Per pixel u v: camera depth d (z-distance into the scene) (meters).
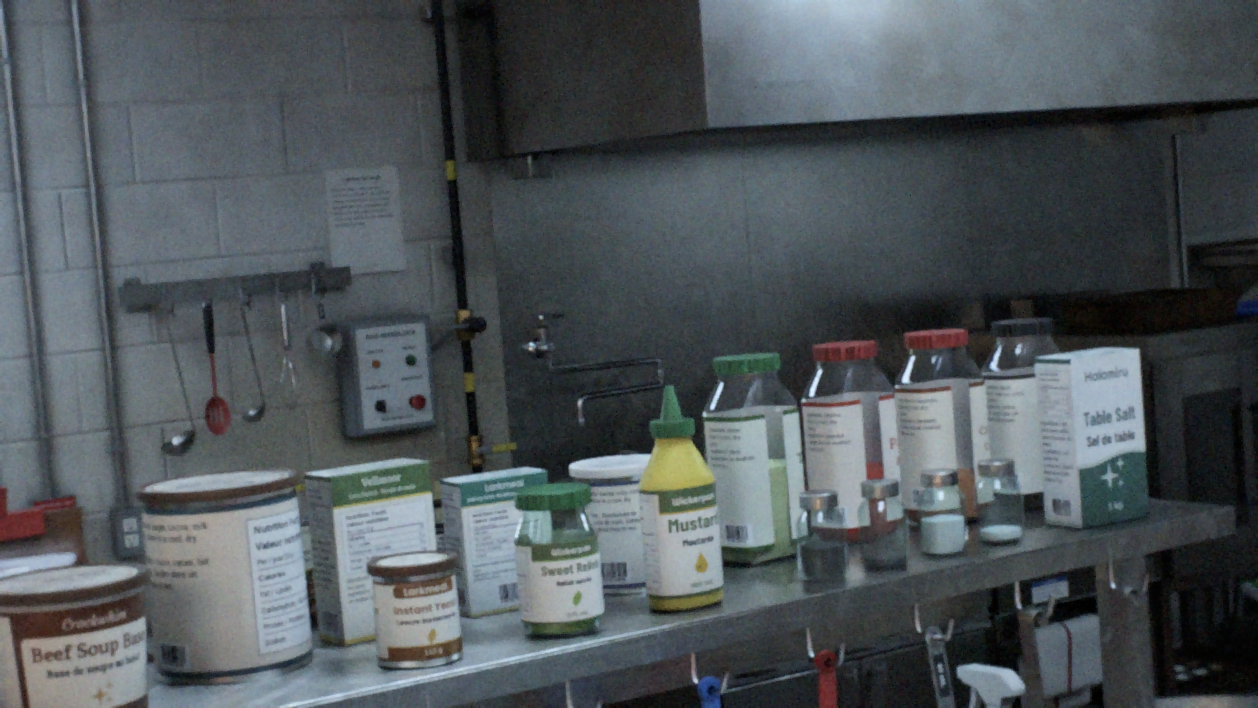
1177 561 5.917
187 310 5.263
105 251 5.146
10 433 5.025
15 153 5.002
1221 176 7.319
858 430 2.128
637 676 2.104
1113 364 2.144
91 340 5.130
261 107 5.364
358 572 1.834
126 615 1.563
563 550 1.781
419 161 5.612
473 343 5.709
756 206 6.219
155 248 5.215
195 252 5.273
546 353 5.756
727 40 4.750
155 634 1.738
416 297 5.613
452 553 1.748
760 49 4.801
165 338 5.233
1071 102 5.338
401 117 5.581
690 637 1.823
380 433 5.467
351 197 5.504
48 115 5.065
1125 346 5.975
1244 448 6.068
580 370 5.798
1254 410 6.068
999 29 5.201
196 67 5.267
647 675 2.111
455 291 5.677
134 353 5.190
